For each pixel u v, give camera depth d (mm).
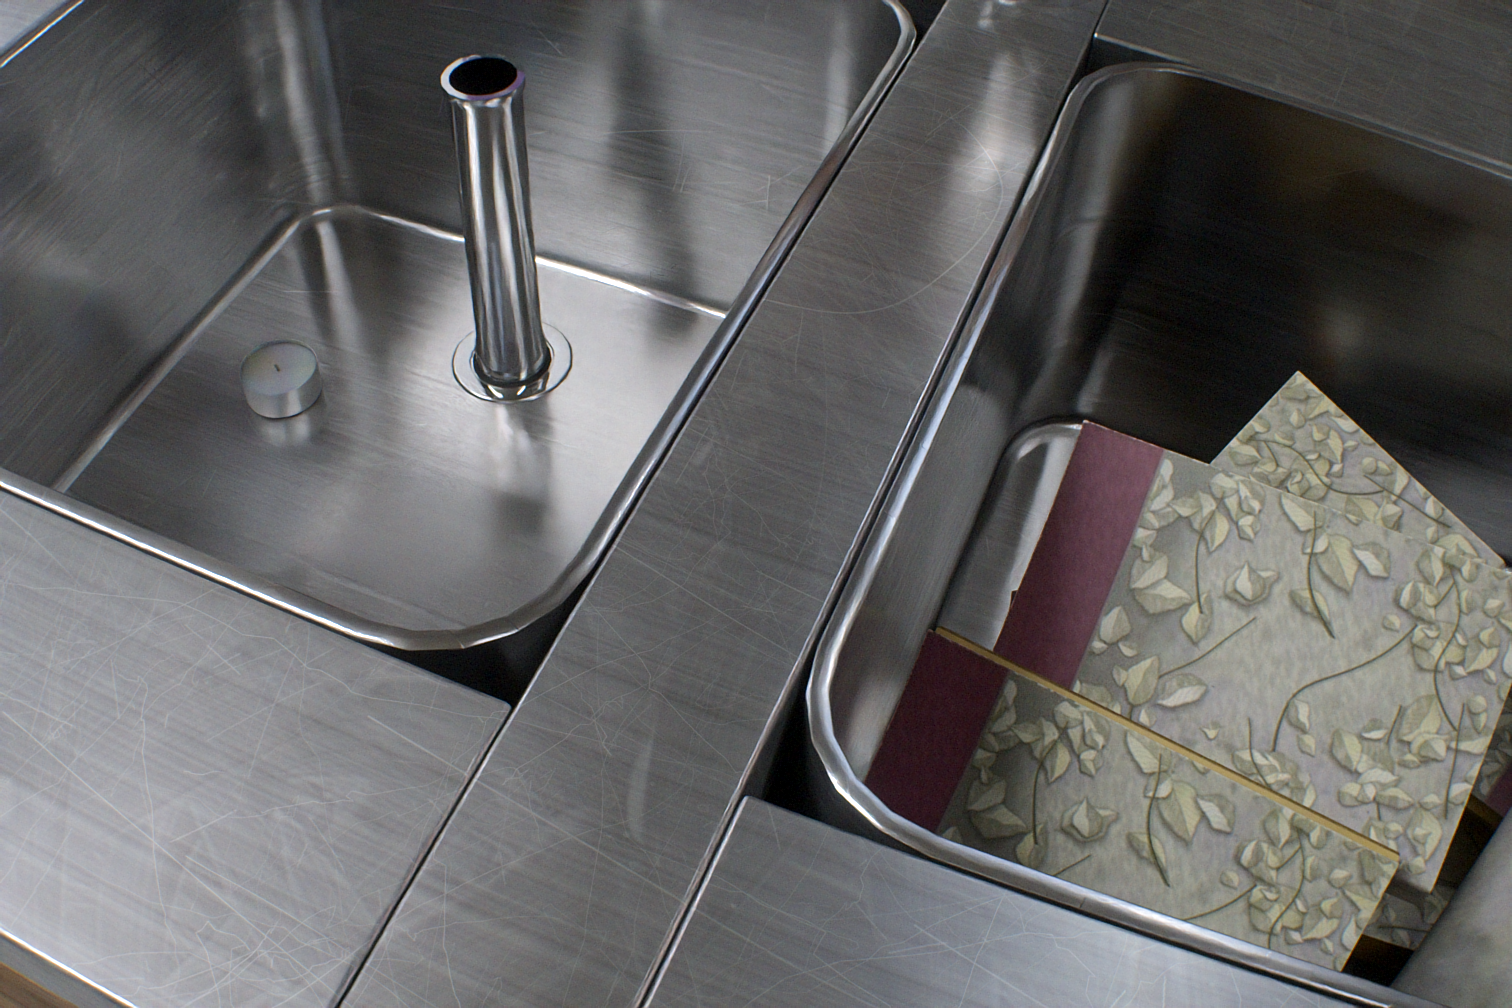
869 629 415
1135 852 457
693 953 319
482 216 631
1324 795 460
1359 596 468
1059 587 505
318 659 364
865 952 320
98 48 586
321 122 745
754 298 454
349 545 644
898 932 323
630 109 673
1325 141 545
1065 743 467
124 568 379
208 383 704
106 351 664
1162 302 635
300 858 329
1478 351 583
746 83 637
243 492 661
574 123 692
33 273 597
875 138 508
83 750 343
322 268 760
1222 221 592
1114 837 460
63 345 632
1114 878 460
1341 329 606
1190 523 493
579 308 745
